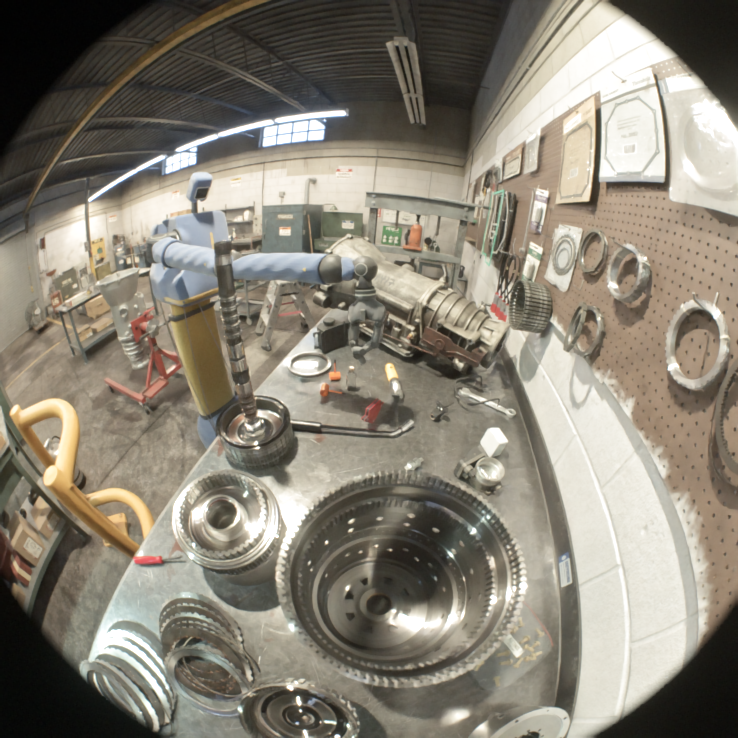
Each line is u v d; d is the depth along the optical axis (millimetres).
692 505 156
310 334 1437
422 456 811
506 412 1004
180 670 153
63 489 306
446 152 4019
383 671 150
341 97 3462
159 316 3591
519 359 1171
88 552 661
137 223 5707
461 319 1105
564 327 739
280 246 4701
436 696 217
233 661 229
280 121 2873
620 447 421
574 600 332
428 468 772
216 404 1760
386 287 1255
